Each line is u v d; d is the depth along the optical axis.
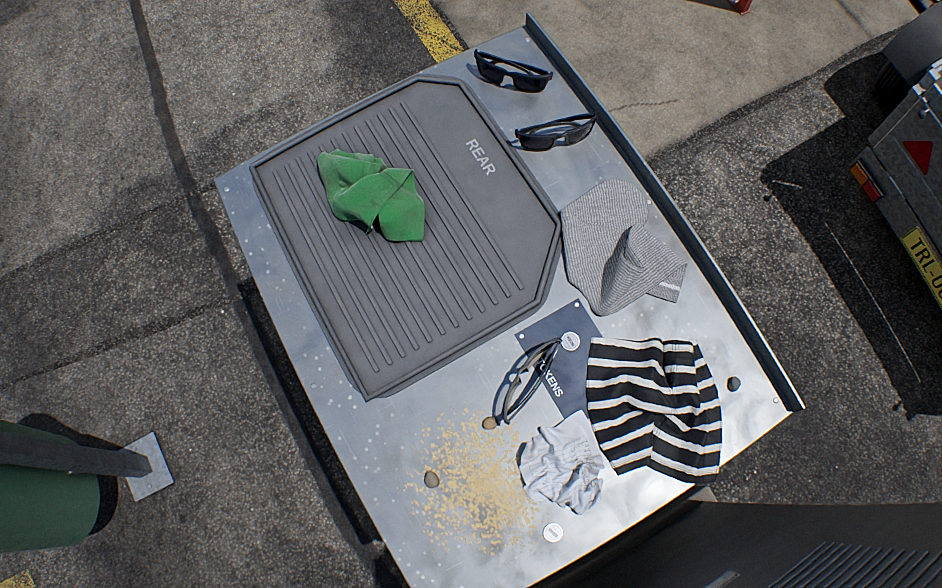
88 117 1.990
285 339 0.937
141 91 2.016
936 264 1.458
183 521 1.552
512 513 0.849
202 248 1.808
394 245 0.973
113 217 1.857
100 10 2.175
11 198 1.903
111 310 1.752
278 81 1.996
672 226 0.980
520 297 0.945
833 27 2.043
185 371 1.691
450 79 1.062
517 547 0.833
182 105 1.984
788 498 1.530
